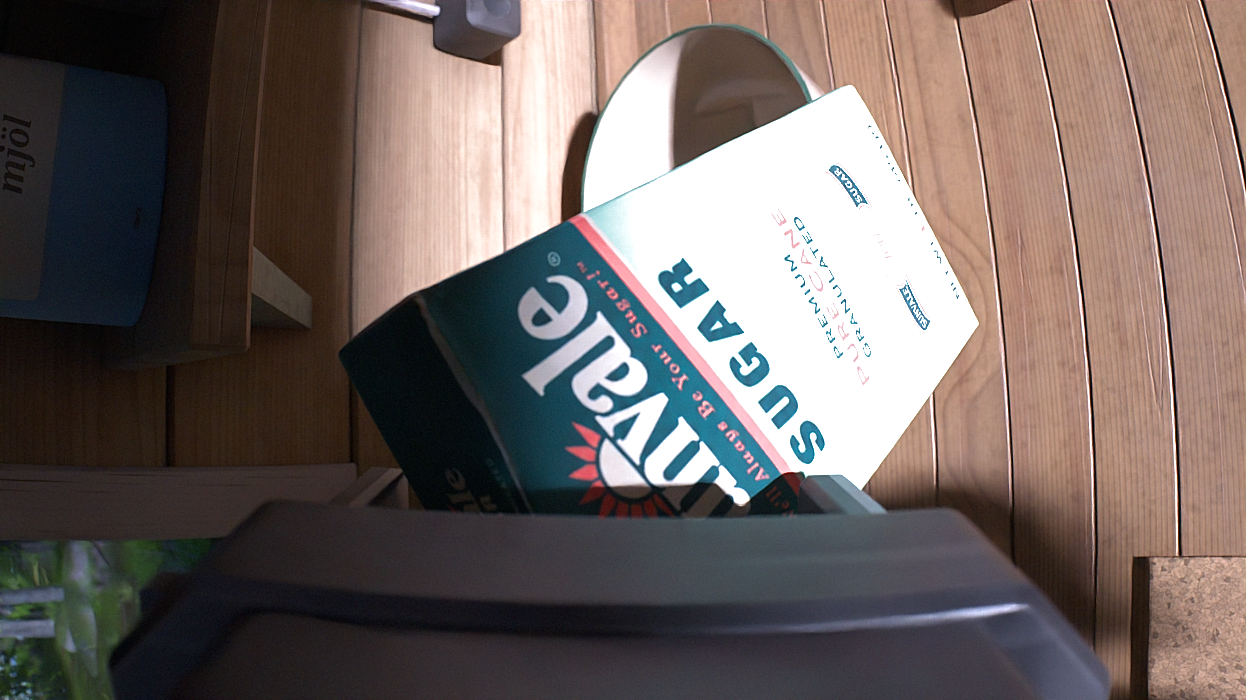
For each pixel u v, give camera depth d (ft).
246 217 0.855
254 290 1.096
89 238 0.900
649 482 0.480
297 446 1.563
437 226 1.875
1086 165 1.343
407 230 1.822
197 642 0.250
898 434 0.646
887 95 1.704
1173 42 1.215
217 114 0.851
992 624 0.236
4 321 1.239
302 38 1.730
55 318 0.968
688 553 0.284
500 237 1.985
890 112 1.695
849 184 0.720
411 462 0.501
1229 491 1.061
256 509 0.317
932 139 1.609
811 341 0.604
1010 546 1.365
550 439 0.454
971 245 1.519
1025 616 0.235
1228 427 1.080
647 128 1.995
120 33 1.463
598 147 1.968
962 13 1.571
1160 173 1.227
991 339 1.463
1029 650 0.236
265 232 1.604
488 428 0.434
